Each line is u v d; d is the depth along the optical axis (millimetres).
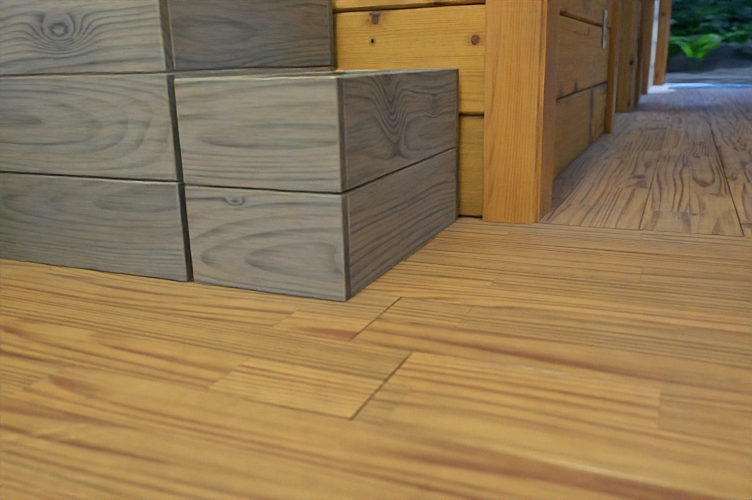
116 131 875
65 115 903
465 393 577
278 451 498
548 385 587
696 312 742
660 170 1644
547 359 637
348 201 787
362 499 441
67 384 614
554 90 1193
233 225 838
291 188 791
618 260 937
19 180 970
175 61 837
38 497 452
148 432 529
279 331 721
